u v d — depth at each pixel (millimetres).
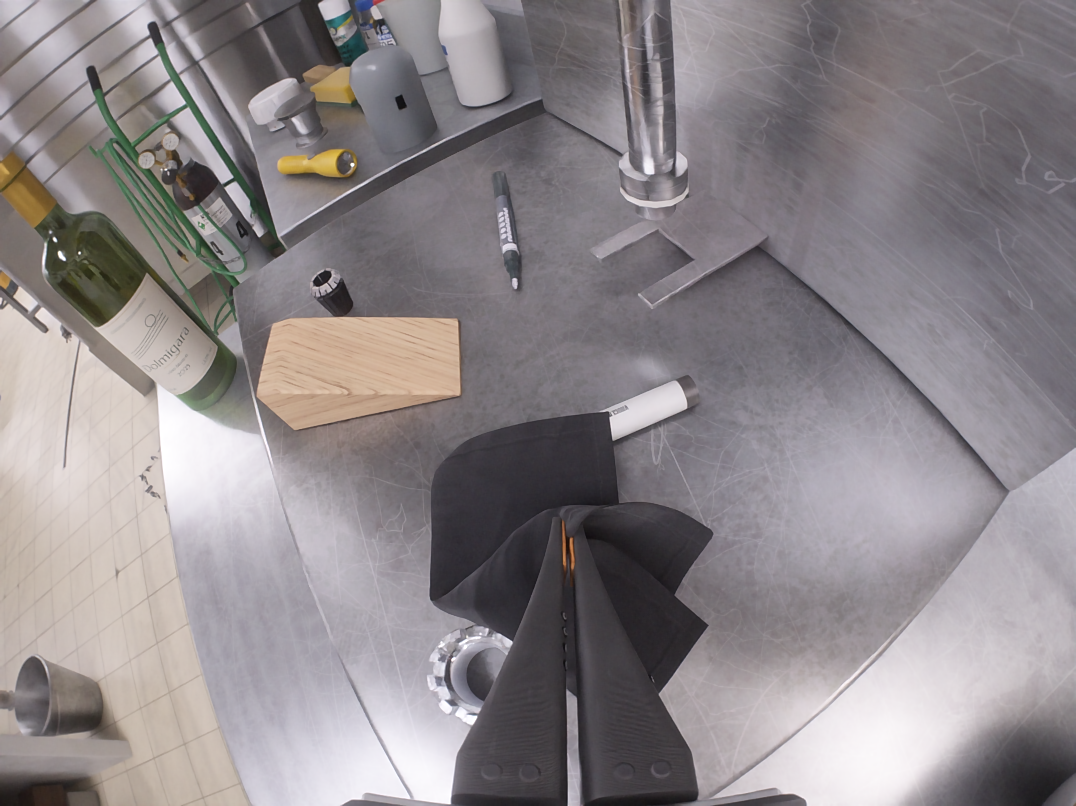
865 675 226
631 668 124
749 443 254
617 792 88
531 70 703
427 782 195
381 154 637
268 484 370
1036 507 238
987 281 163
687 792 88
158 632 1255
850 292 259
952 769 178
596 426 255
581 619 145
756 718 186
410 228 397
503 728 105
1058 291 129
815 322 282
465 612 196
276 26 1152
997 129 120
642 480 256
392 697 220
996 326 169
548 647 132
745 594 216
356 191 608
